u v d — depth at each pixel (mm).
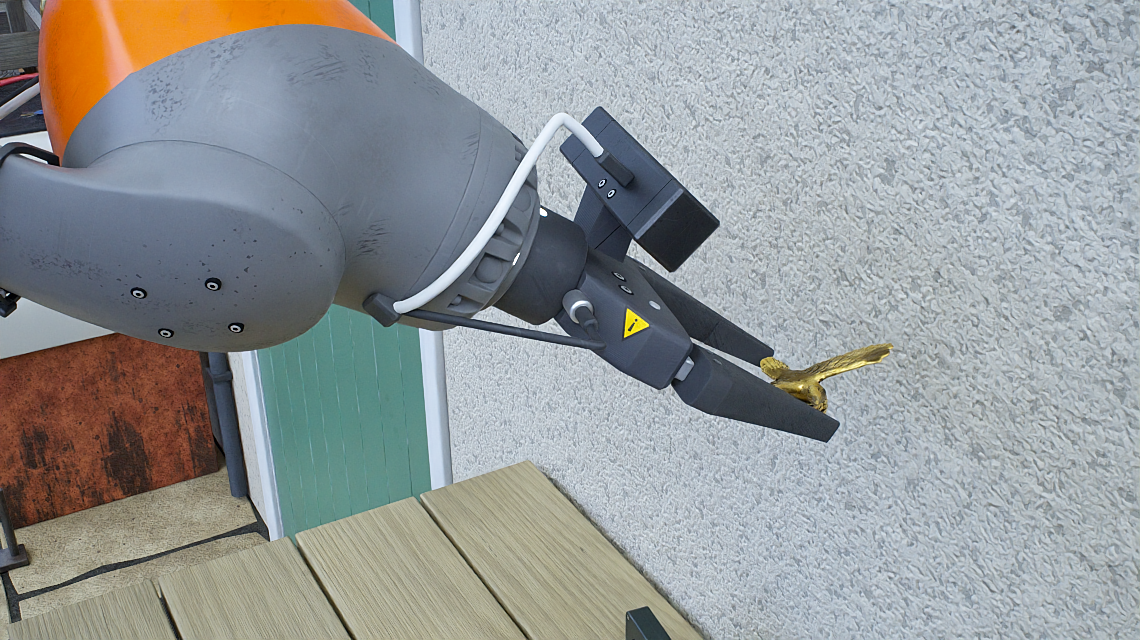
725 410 554
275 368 2146
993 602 679
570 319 556
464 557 1067
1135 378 561
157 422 2596
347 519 1106
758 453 851
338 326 1730
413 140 490
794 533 835
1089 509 603
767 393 568
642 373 550
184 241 433
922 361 683
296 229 444
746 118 772
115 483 2604
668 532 995
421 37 1205
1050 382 606
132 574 2406
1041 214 586
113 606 1006
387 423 1633
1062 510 619
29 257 438
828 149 711
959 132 619
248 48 448
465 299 530
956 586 703
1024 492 639
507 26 1033
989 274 624
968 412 661
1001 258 615
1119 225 549
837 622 816
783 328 791
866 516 761
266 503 2429
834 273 732
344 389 1781
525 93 1034
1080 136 556
